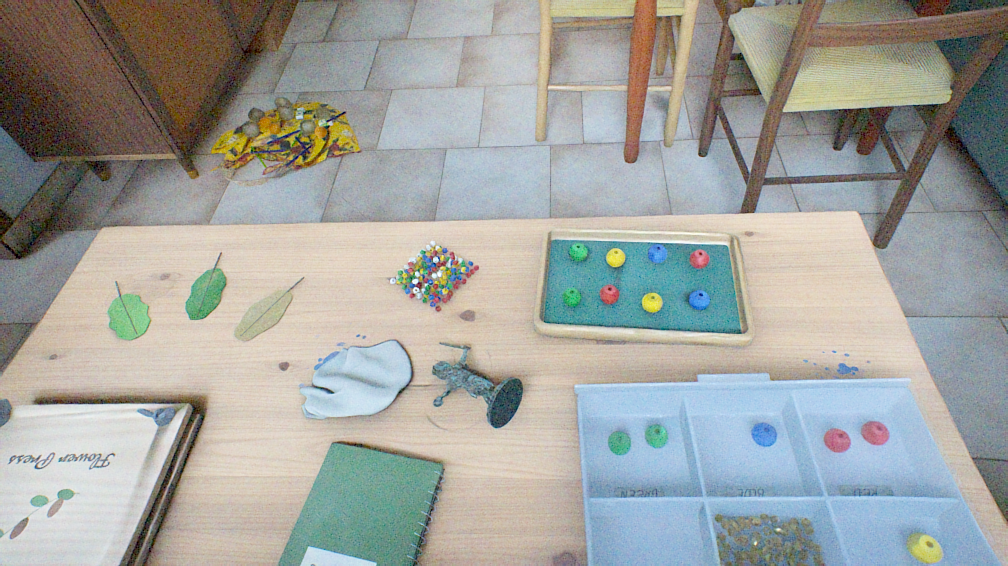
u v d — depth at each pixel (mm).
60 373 649
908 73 1290
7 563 501
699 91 2058
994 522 493
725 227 707
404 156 1964
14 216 1786
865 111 1924
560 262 683
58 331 685
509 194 1814
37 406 588
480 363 616
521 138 1978
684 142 1901
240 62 2397
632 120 1737
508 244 716
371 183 1893
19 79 1618
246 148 2027
